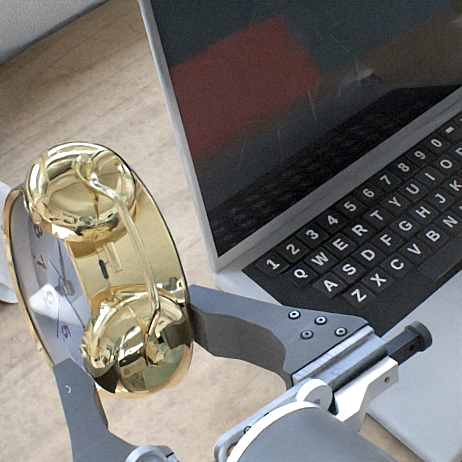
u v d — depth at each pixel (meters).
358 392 0.421
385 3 0.812
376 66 0.828
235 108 0.745
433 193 0.839
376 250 0.801
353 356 0.431
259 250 0.801
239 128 0.754
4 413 0.724
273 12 0.739
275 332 0.447
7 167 0.877
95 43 0.982
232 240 0.786
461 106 0.909
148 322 0.430
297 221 0.820
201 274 0.806
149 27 0.675
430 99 0.886
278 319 0.454
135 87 0.942
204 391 0.739
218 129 0.741
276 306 0.461
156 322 0.428
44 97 0.933
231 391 0.739
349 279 0.782
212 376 0.747
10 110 0.922
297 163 0.804
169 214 0.845
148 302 0.440
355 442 0.374
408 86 0.861
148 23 0.674
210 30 0.707
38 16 0.988
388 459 0.368
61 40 0.985
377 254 0.798
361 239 0.807
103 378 0.438
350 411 0.413
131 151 0.890
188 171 0.737
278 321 0.453
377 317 0.762
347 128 0.829
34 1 0.973
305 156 0.808
